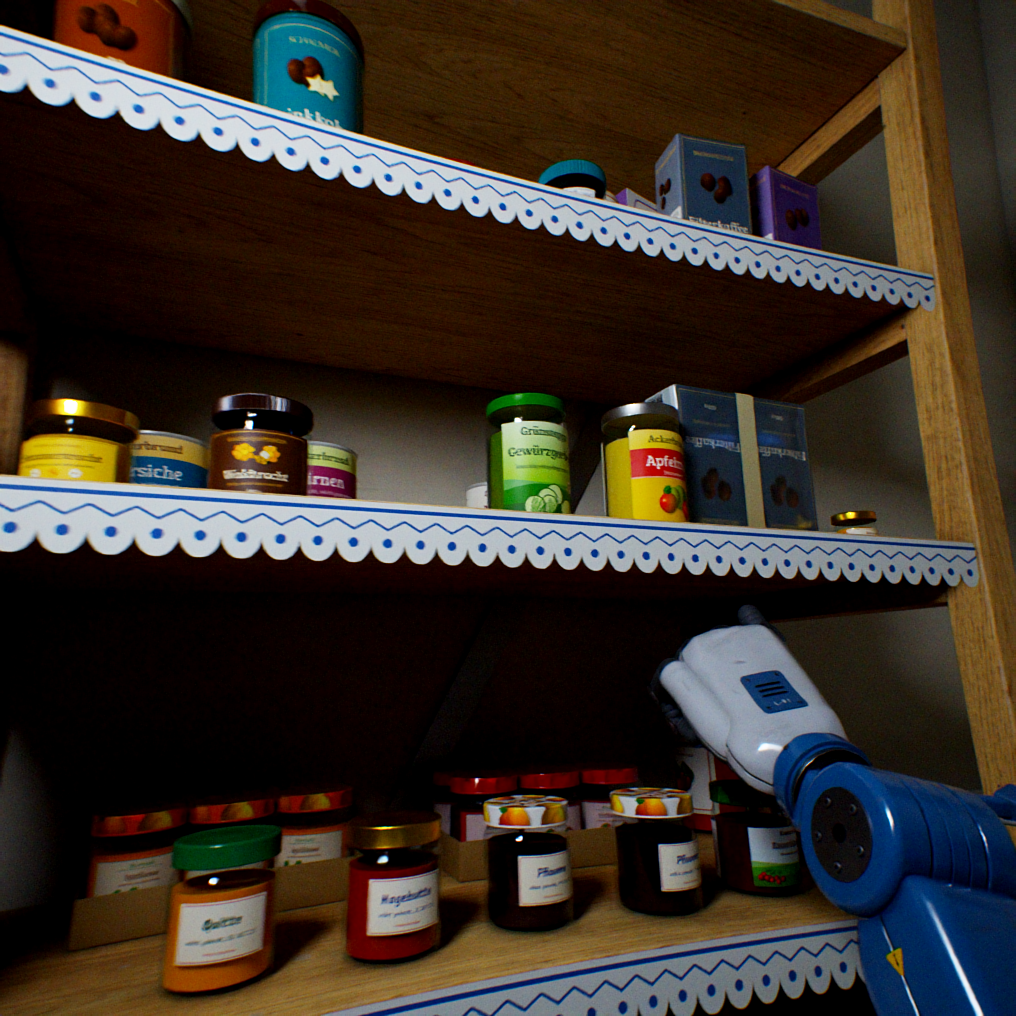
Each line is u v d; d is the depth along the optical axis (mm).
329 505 545
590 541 625
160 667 857
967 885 412
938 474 842
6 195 665
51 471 540
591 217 697
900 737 1255
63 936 664
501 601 1026
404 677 959
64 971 581
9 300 760
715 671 598
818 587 983
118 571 711
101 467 554
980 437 834
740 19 875
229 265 764
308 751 897
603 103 980
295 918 666
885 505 1358
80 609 840
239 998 507
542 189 682
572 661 1056
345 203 670
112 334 913
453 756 962
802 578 898
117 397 899
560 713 1032
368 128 1010
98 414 560
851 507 1327
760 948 606
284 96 684
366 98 962
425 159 640
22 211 685
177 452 762
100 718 826
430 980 518
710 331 930
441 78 934
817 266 800
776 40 904
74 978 565
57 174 638
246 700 883
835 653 1243
